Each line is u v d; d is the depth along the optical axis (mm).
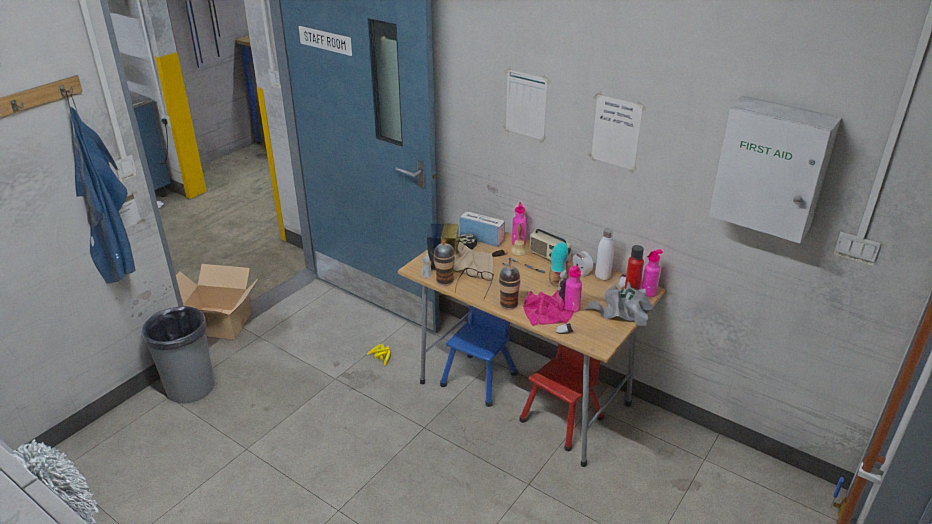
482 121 3590
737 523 3141
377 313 4380
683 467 3401
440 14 3455
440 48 3544
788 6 2563
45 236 3127
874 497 1706
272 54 4274
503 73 3394
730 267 3148
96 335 3485
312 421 3635
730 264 3141
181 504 3207
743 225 2862
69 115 3051
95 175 3115
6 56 2777
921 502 1622
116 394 3685
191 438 3533
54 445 3477
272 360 4017
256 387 3837
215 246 5000
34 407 3330
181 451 3463
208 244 5021
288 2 3731
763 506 3215
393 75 3799
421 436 3557
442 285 3378
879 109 2536
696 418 3622
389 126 3980
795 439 3336
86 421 3585
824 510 3197
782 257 2988
